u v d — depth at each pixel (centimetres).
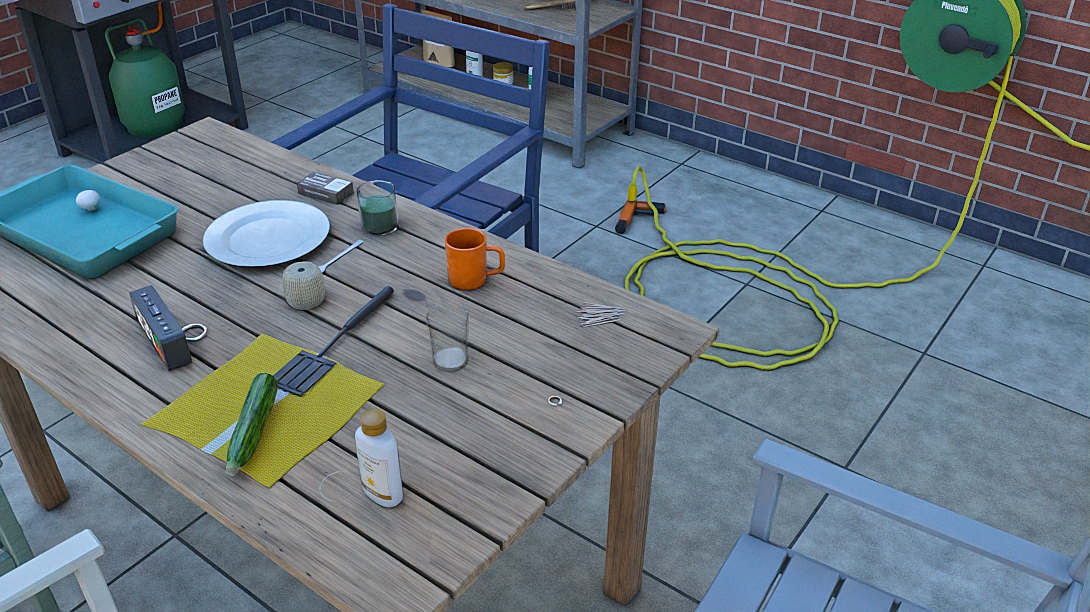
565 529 236.6
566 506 242.7
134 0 343.7
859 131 351.8
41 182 215.0
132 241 193.3
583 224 351.4
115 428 157.4
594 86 415.9
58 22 372.8
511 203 276.5
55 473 237.3
